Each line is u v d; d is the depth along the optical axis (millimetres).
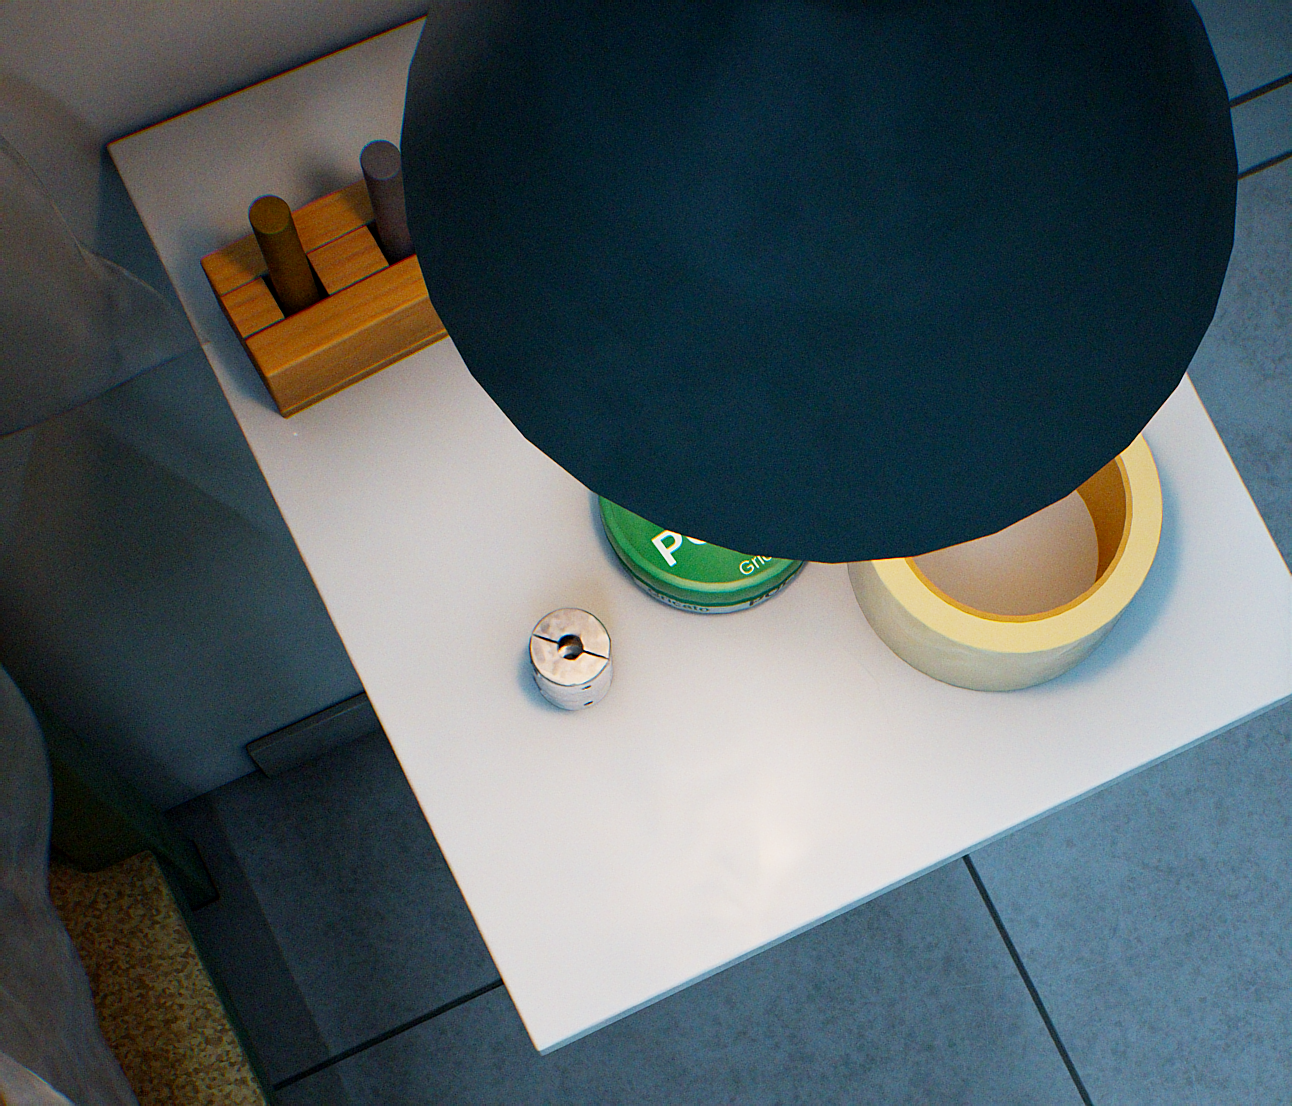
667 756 766
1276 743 1609
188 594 1197
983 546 786
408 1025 1532
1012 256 368
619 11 350
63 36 720
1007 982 1569
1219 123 417
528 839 758
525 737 763
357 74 791
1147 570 739
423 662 764
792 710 772
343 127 787
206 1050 1334
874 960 1563
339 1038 1525
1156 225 392
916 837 770
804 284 363
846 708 774
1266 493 1634
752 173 351
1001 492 408
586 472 408
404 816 1549
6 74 725
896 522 406
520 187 380
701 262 364
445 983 1536
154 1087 1328
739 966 1555
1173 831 1594
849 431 387
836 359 374
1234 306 1652
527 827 759
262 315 739
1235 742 1607
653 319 376
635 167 359
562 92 363
